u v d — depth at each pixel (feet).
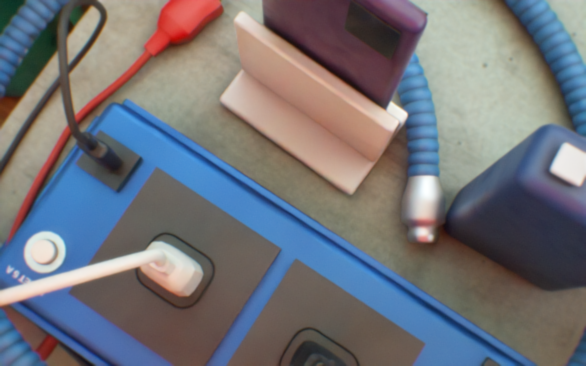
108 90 1.356
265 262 1.140
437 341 1.140
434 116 1.309
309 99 1.249
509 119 1.381
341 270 1.158
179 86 1.388
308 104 1.279
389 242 1.338
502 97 1.389
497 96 1.389
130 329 1.120
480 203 1.070
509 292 1.324
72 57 1.397
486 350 1.139
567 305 1.320
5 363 1.115
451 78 1.395
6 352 1.118
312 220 1.189
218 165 1.204
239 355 1.114
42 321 1.157
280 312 1.126
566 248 1.015
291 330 1.121
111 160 1.108
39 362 1.128
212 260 1.140
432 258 1.334
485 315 1.316
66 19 0.962
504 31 1.413
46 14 1.402
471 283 1.326
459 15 1.418
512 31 1.413
